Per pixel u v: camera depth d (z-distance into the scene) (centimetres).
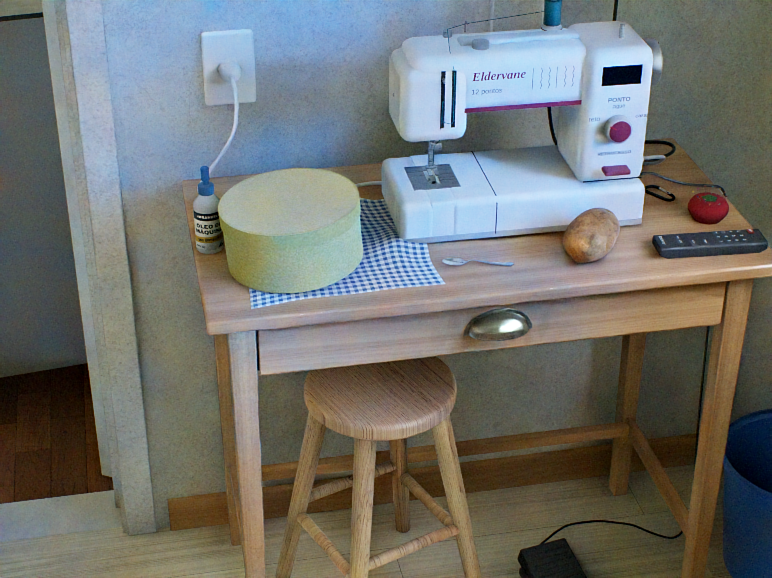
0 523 272.1
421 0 227.5
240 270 202.6
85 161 228.8
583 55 206.2
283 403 262.1
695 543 239.4
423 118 205.6
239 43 224.2
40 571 260.8
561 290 204.0
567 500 278.4
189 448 263.1
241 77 227.2
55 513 274.7
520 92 206.8
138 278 242.9
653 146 243.8
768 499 240.4
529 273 206.9
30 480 283.5
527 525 272.0
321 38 227.5
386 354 207.8
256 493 215.6
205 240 210.0
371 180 232.6
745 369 279.9
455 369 265.9
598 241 205.5
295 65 228.9
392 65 208.0
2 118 270.7
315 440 239.8
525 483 281.7
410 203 210.3
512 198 212.5
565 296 204.7
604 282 205.0
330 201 203.0
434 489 277.8
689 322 215.8
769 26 242.3
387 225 218.6
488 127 241.5
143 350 250.4
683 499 278.7
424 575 260.0
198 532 270.1
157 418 258.3
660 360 274.5
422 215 210.9
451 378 233.3
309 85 231.2
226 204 204.5
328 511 275.4
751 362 279.3
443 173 218.5
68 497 278.8
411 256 210.4
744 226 219.3
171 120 229.5
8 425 299.2
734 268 208.4
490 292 202.3
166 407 257.5
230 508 261.9
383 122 237.1
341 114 234.9
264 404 261.4
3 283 287.8
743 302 215.4
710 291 213.6
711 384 224.3
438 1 228.2
